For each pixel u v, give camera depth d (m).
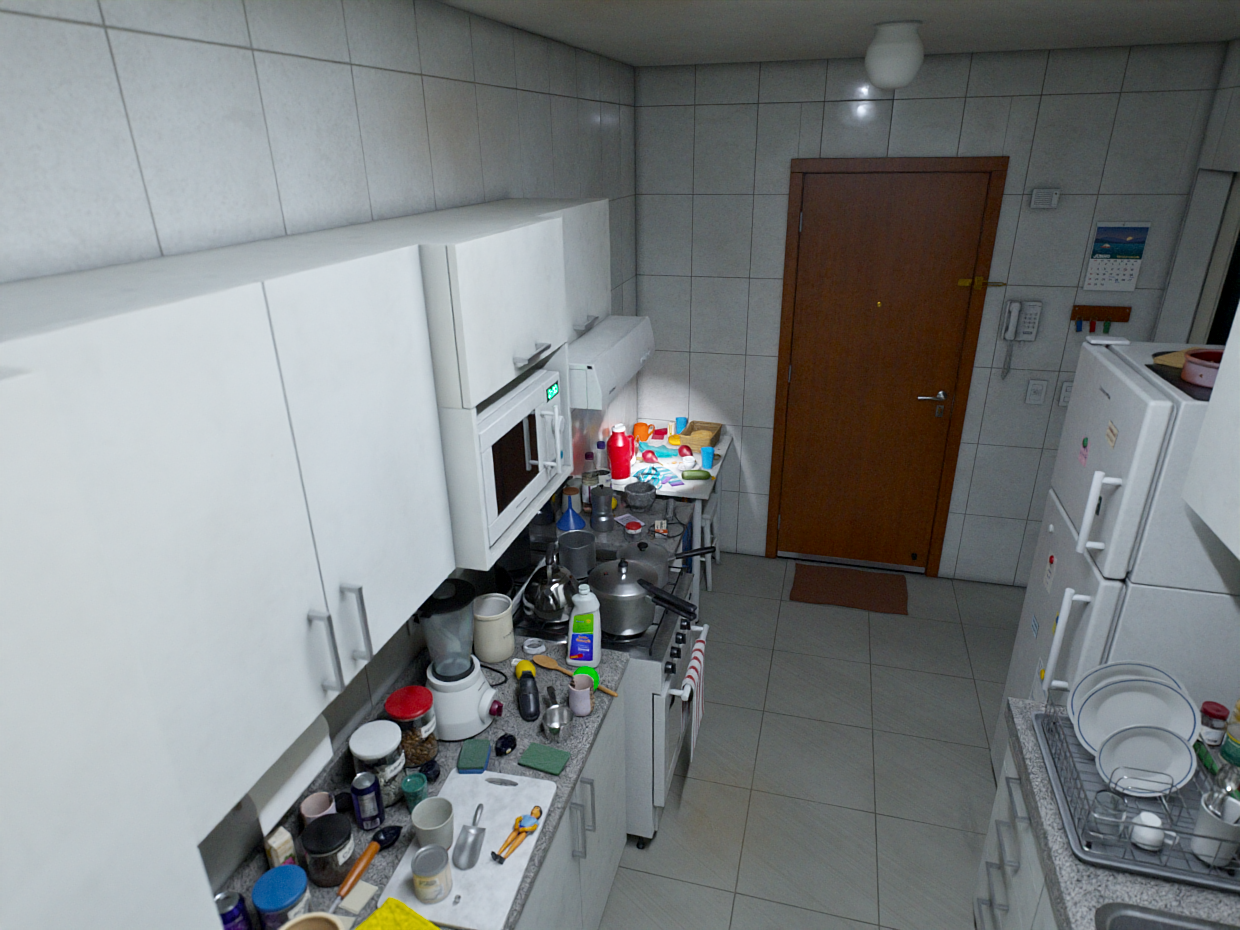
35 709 0.625
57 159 1.056
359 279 1.188
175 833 0.779
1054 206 3.444
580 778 1.938
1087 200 3.430
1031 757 1.860
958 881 2.545
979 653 3.664
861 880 2.552
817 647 3.722
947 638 3.776
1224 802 1.483
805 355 4.020
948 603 4.059
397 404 1.325
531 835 1.655
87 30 1.081
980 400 3.878
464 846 1.622
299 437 1.087
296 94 1.491
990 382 3.832
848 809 2.821
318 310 1.101
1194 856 1.598
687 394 4.273
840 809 2.822
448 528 1.550
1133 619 1.972
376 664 1.955
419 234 1.487
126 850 0.724
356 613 1.263
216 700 0.980
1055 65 3.273
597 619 2.144
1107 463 1.993
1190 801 1.729
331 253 1.239
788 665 3.597
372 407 1.253
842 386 4.032
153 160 1.200
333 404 1.154
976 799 2.858
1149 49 3.172
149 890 0.754
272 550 1.054
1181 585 1.908
